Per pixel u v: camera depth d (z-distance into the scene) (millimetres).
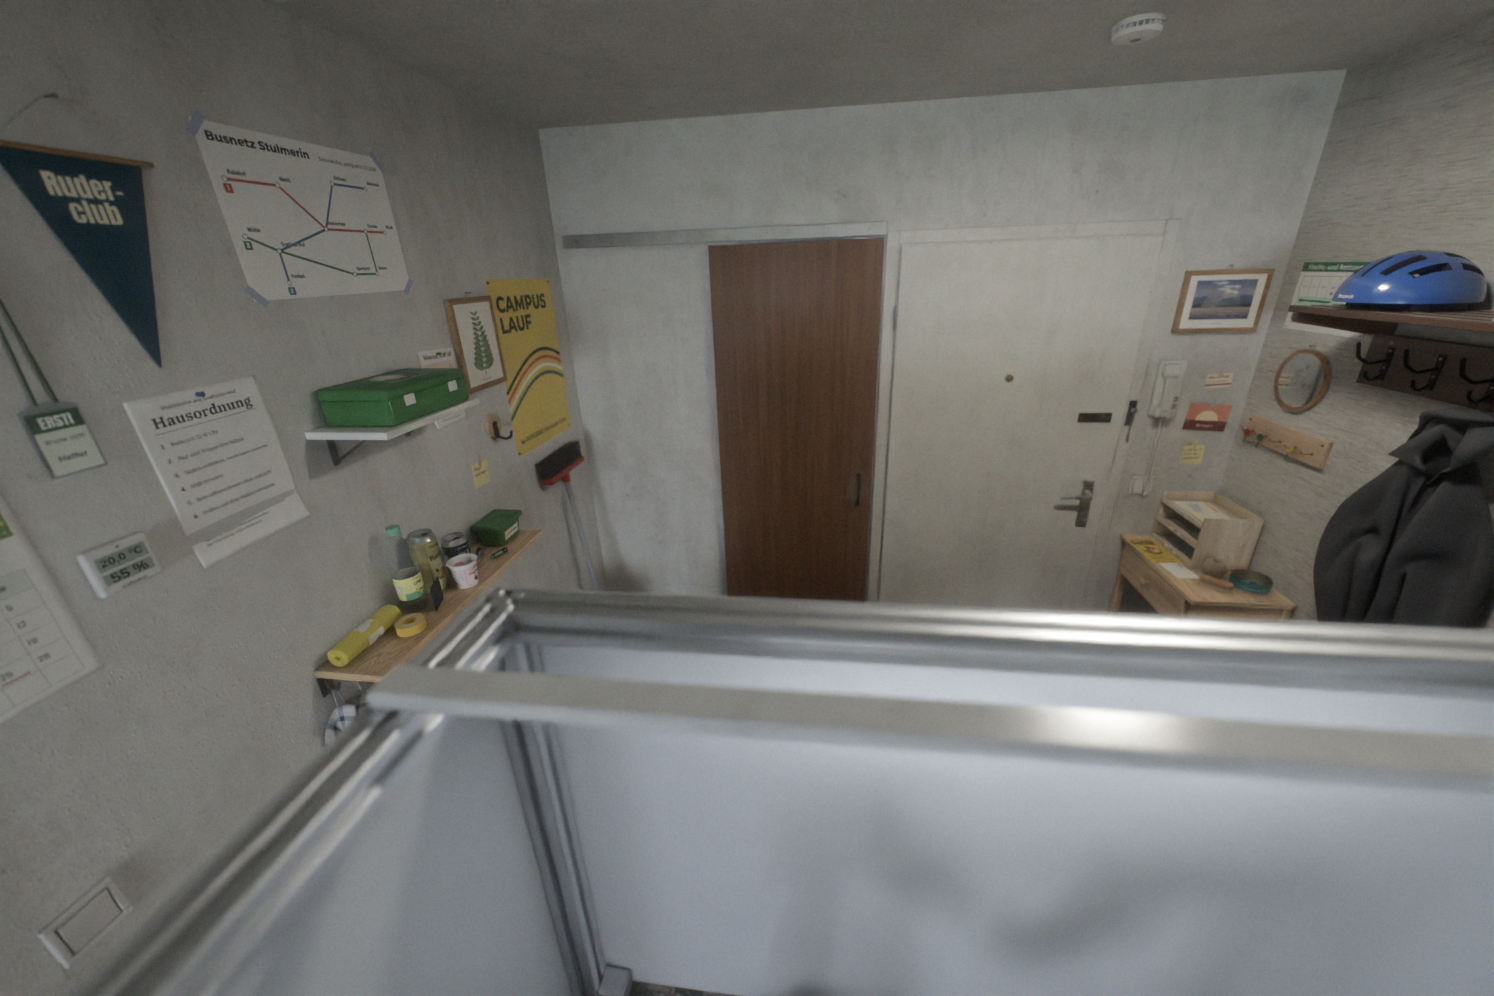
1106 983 713
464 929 562
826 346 2117
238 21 989
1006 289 1971
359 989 432
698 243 2079
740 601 563
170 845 909
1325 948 642
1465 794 542
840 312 2064
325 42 1159
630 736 657
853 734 385
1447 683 460
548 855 706
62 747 777
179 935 296
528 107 1745
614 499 2540
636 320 2219
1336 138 1680
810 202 1977
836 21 1203
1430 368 1363
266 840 342
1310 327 1755
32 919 750
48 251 753
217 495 968
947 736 376
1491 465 1274
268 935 319
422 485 1463
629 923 797
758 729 394
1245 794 575
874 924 729
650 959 824
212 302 955
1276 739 364
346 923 419
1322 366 1696
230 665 996
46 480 756
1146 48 1426
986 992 752
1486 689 456
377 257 1301
